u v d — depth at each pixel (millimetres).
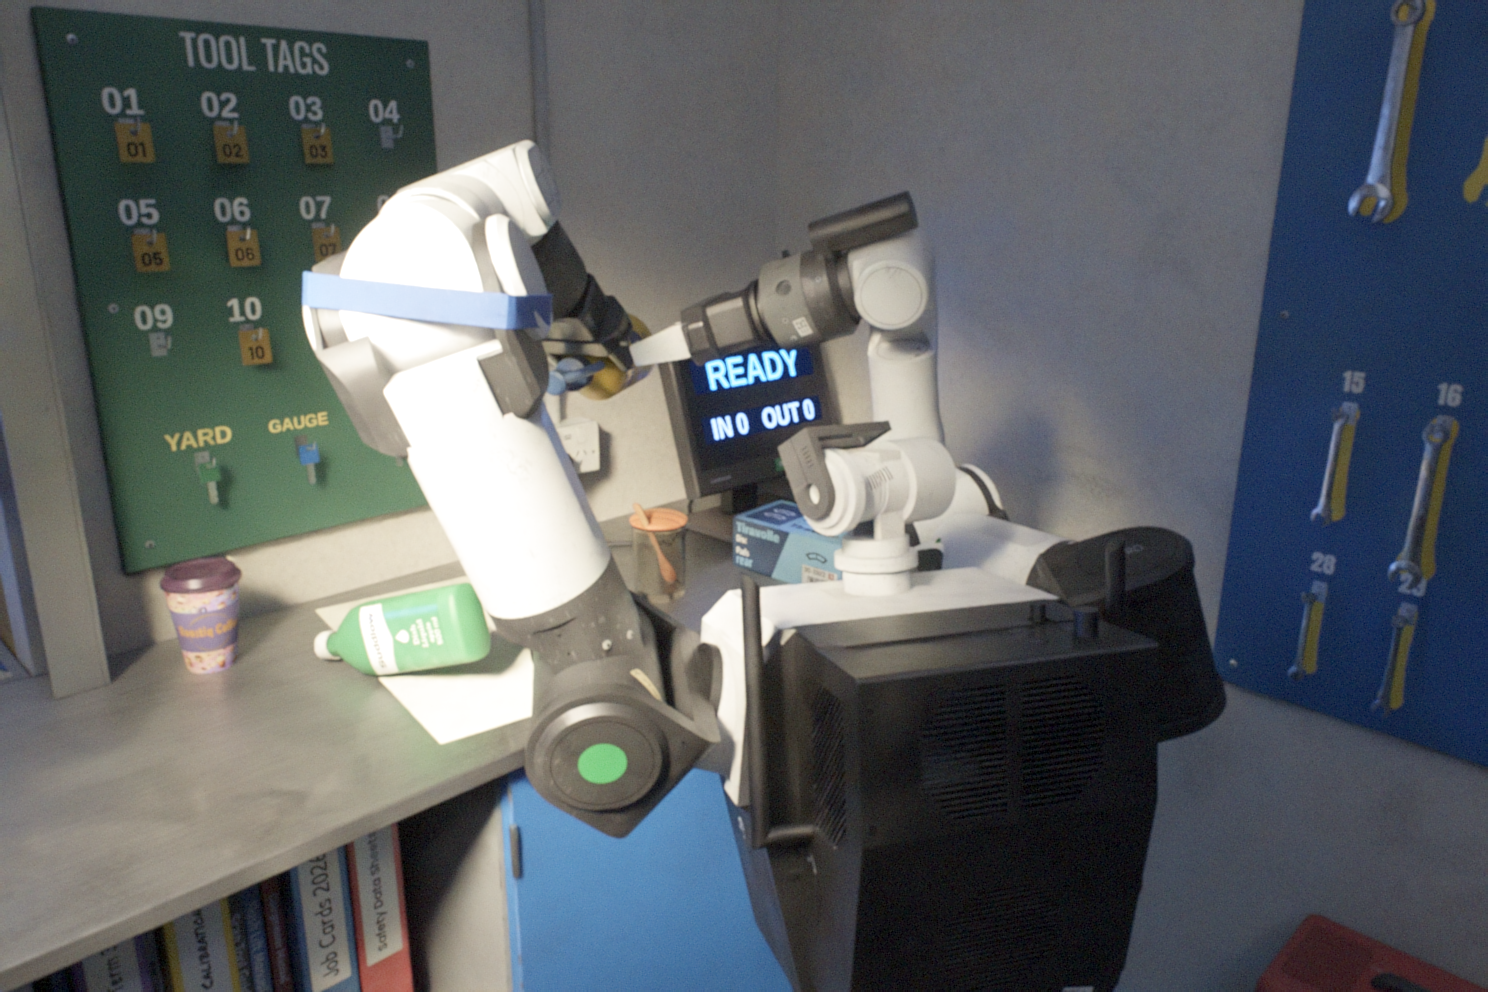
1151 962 1683
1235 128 1361
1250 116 1346
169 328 1249
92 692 1200
